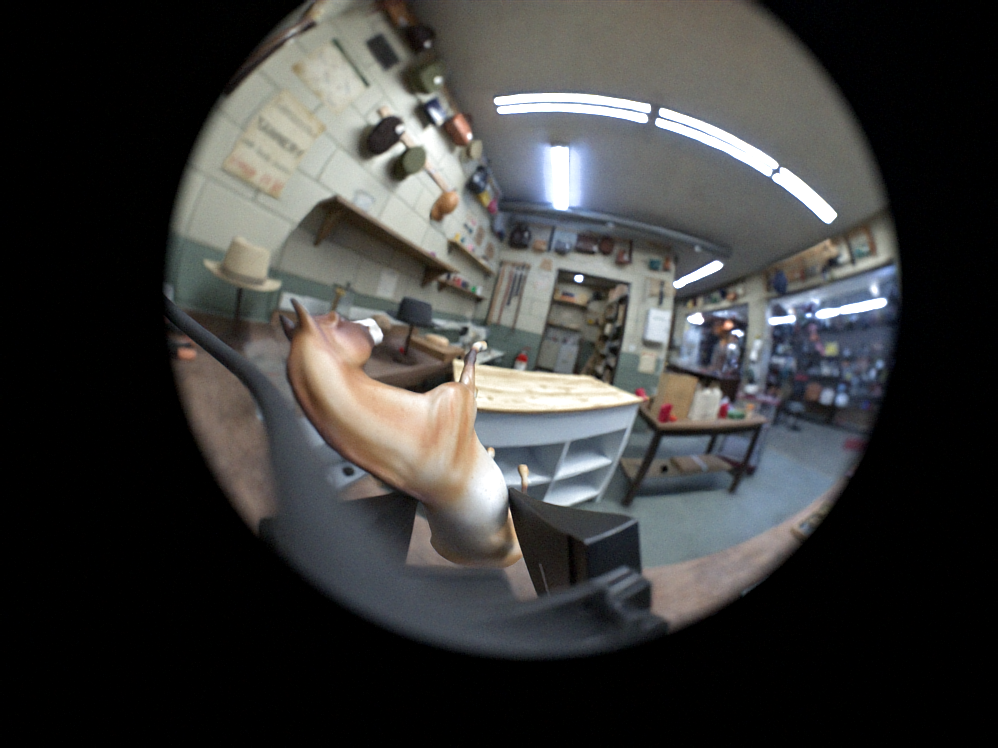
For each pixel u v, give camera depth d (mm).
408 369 706
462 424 73
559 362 5031
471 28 469
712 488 670
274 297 365
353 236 751
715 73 360
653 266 2339
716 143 775
